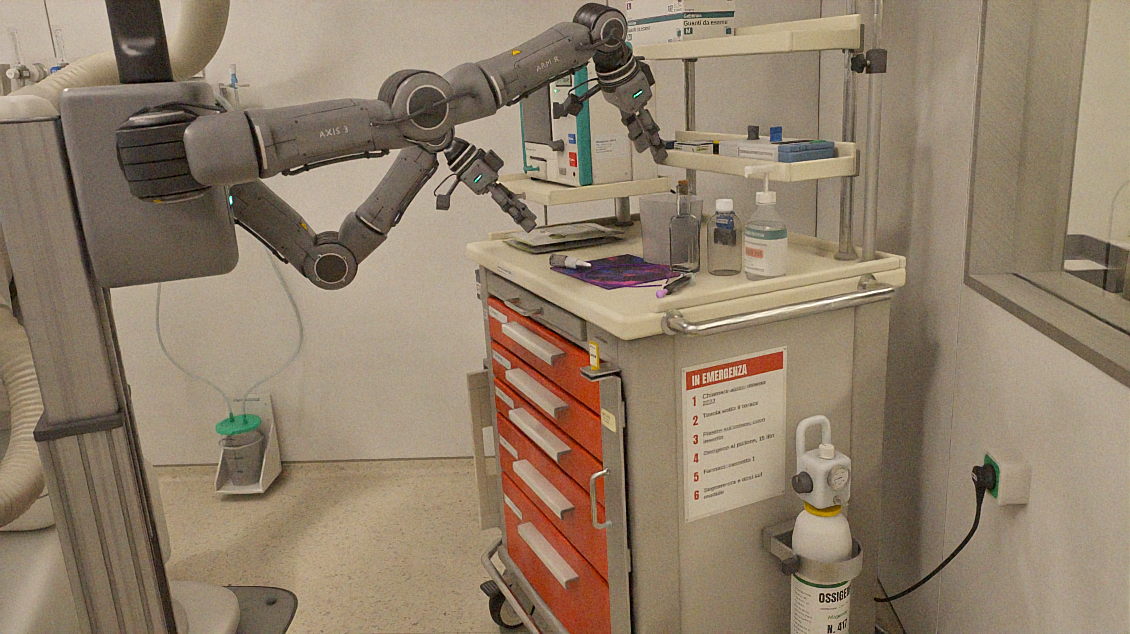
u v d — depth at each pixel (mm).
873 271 1551
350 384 3081
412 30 2745
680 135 2089
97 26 2790
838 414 1629
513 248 1938
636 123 1466
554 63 1277
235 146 1071
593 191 1776
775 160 1590
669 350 1423
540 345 1674
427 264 2948
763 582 1644
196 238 1200
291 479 3158
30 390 1699
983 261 1580
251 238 2955
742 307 1444
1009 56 1483
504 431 2039
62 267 1212
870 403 1644
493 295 2017
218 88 2773
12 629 1822
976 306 1566
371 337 3029
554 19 2714
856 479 1674
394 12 2733
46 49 2818
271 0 2742
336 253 1595
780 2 2667
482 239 2915
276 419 3133
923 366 1861
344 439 3140
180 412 3144
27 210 1181
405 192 1597
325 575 2531
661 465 1468
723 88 2745
